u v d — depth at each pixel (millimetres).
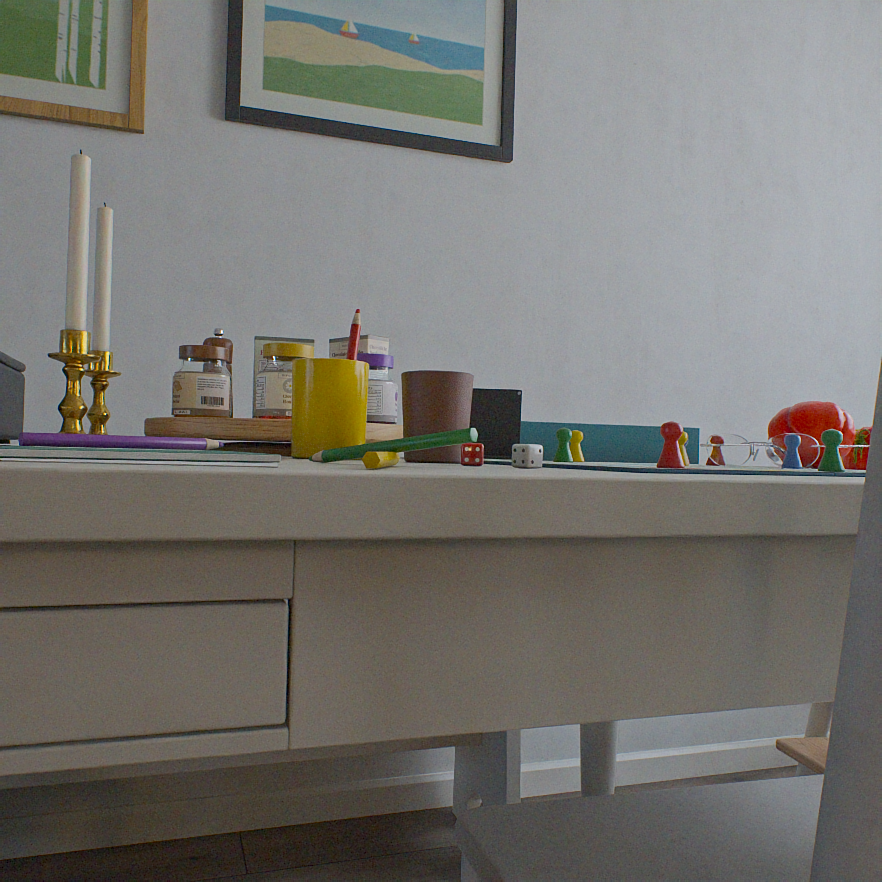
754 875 615
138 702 395
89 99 1532
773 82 2046
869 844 285
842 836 291
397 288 1734
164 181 1585
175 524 356
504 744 1473
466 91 1773
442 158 1766
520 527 408
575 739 1868
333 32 1680
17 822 1493
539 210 1840
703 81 1980
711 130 1987
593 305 1883
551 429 1116
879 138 2155
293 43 1654
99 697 390
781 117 2054
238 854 1524
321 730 425
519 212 1824
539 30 1840
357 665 431
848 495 474
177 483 356
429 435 536
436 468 521
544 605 466
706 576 500
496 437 1018
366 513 383
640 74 1924
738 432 2011
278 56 1644
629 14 1914
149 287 1576
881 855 285
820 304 2092
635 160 1919
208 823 1596
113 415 1555
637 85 1921
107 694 391
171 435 916
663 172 1944
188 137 1599
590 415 1881
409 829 1643
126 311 1562
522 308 1826
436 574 445
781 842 669
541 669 465
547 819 699
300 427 772
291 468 425
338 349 1141
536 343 1837
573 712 471
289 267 1661
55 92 1514
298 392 774
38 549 382
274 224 1652
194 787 1601
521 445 604
